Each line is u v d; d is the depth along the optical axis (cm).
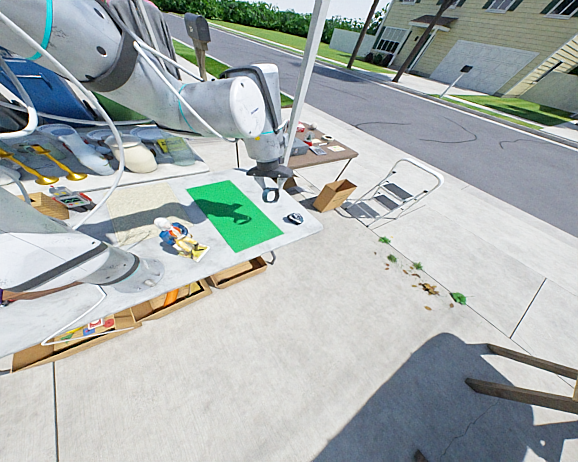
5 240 19.0
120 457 74.3
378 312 129.0
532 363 102.5
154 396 86.8
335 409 92.7
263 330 111.6
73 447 74.3
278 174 47.0
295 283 134.7
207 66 548.2
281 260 146.0
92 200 75.3
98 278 39.4
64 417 79.0
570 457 93.1
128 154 79.0
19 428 75.5
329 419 90.0
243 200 87.5
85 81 20.0
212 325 109.5
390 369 107.4
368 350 112.3
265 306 121.0
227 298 121.0
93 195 77.1
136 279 49.9
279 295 127.2
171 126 31.5
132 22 168.2
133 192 81.0
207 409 86.5
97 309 50.4
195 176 95.1
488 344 124.6
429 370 109.8
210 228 74.2
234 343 105.1
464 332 128.1
